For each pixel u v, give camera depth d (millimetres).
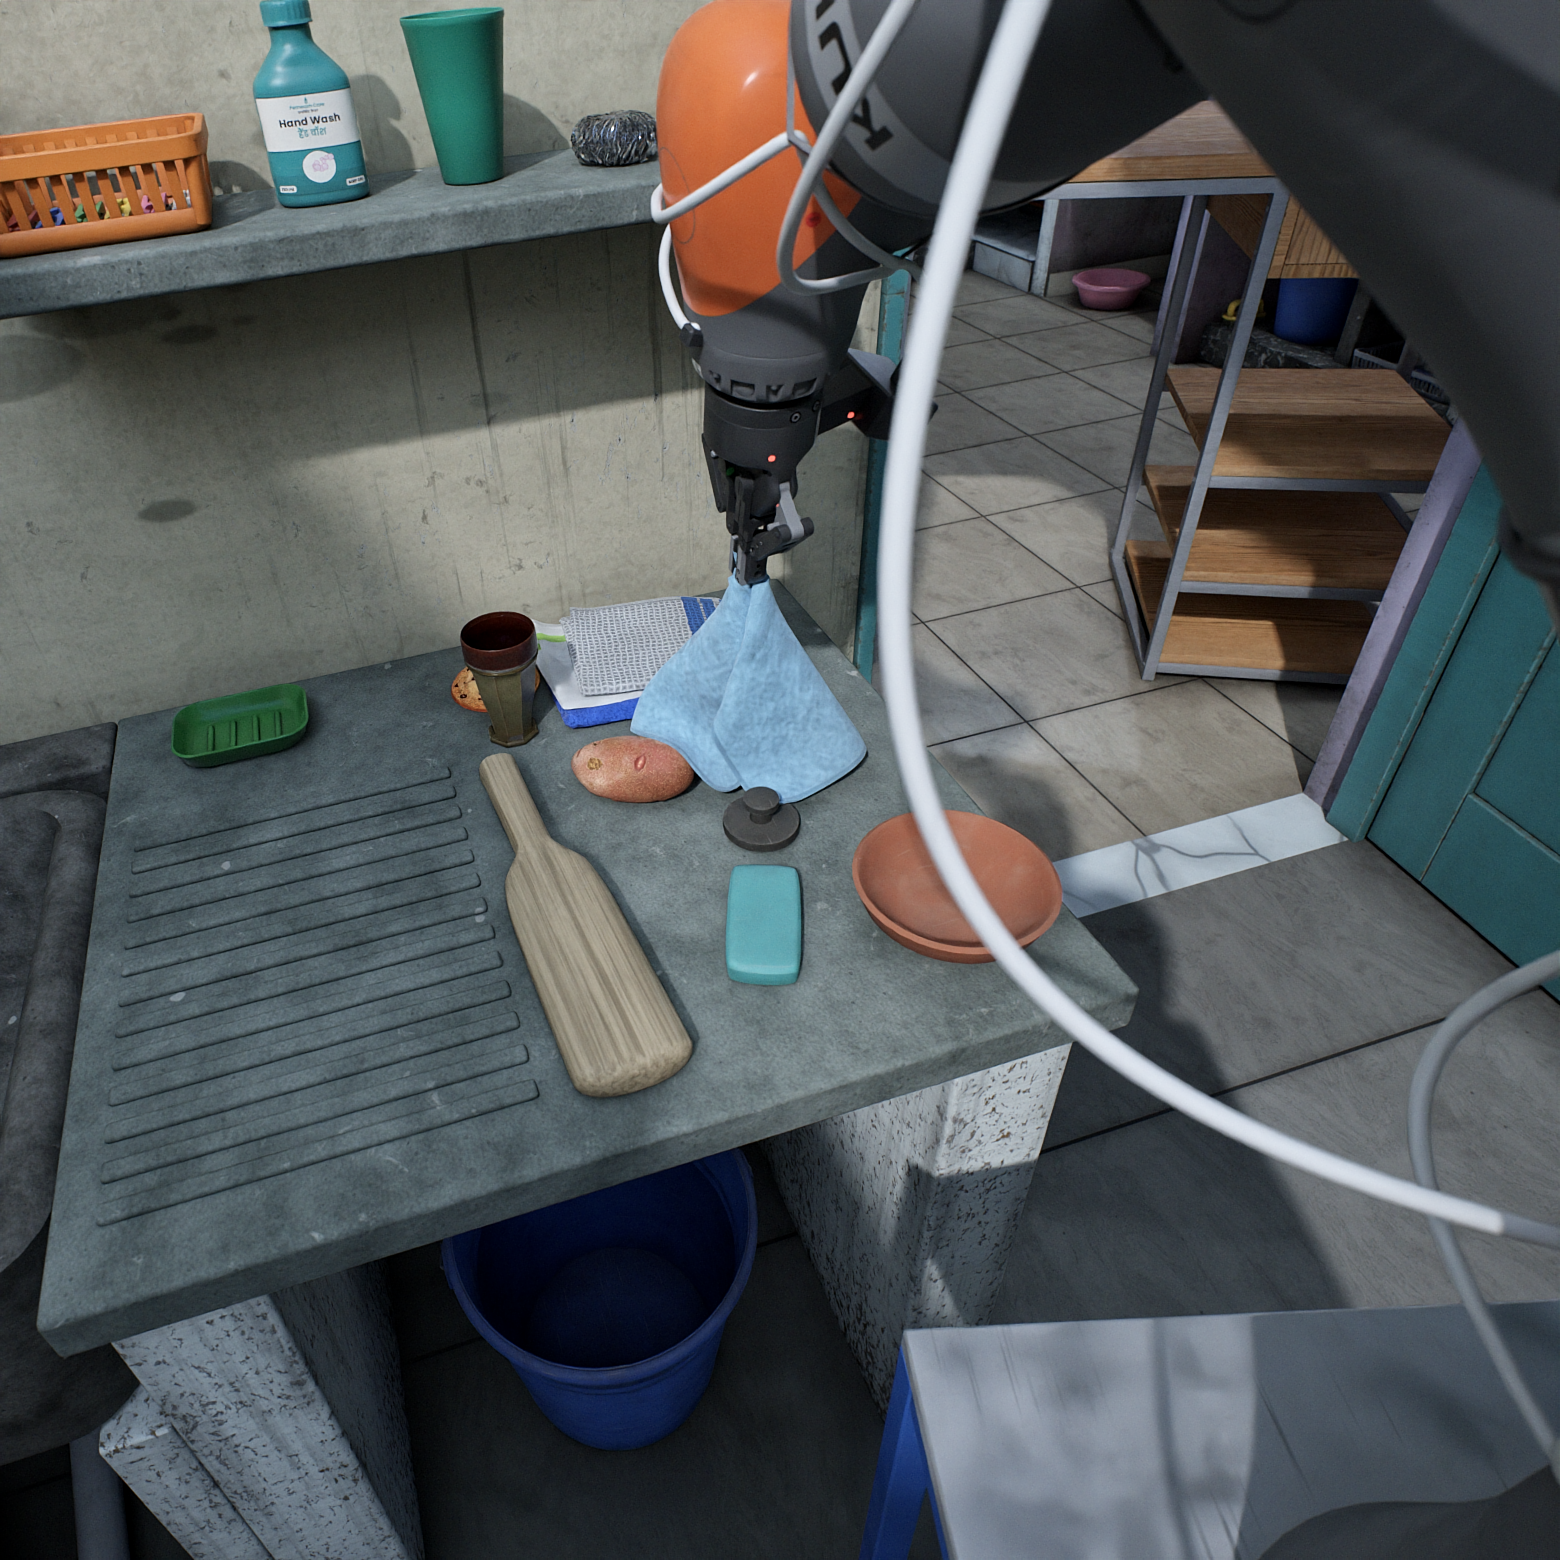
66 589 979
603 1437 1135
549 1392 1060
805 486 1133
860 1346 1191
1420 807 1685
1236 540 2136
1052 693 2199
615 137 785
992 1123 845
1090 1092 1476
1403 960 1610
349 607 1067
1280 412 2084
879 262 570
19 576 961
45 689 1027
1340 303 3204
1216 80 219
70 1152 678
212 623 1036
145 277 704
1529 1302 576
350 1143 662
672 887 821
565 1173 648
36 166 671
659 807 895
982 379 3608
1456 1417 537
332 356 930
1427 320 218
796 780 880
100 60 772
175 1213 640
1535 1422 336
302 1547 931
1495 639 1513
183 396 914
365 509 1015
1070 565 2598
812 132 514
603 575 1128
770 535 723
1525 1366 553
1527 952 1553
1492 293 200
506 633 963
